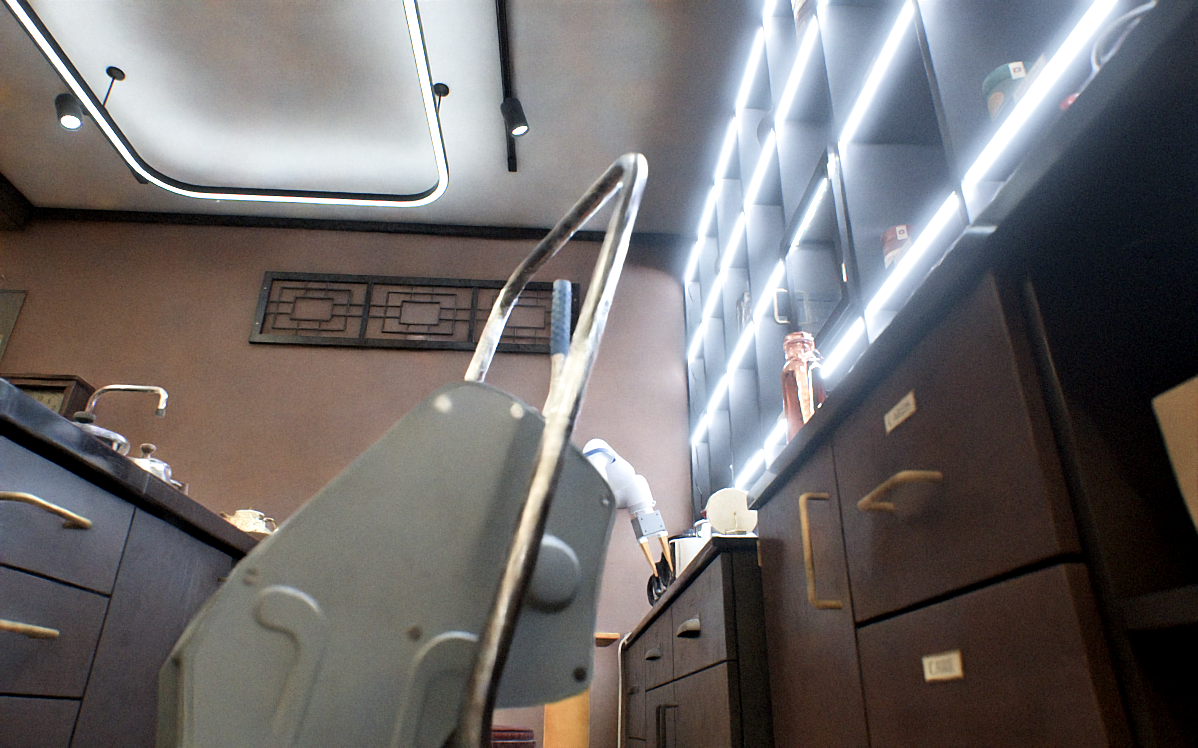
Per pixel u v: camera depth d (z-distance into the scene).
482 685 0.458
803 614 1.004
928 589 0.667
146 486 1.169
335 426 3.295
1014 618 0.540
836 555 0.892
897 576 0.729
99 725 1.119
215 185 3.490
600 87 2.923
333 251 3.668
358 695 0.467
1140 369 0.541
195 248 3.635
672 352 3.534
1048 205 0.527
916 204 1.544
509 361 3.470
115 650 1.153
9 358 3.348
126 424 3.249
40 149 3.285
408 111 3.052
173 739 0.585
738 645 1.200
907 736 0.697
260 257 3.633
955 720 0.615
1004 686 0.550
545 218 3.682
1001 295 0.577
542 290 3.628
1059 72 0.910
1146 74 0.421
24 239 3.606
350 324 3.507
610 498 0.616
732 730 1.149
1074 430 0.518
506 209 3.622
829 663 0.902
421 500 0.533
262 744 0.432
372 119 3.095
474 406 0.581
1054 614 0.497
